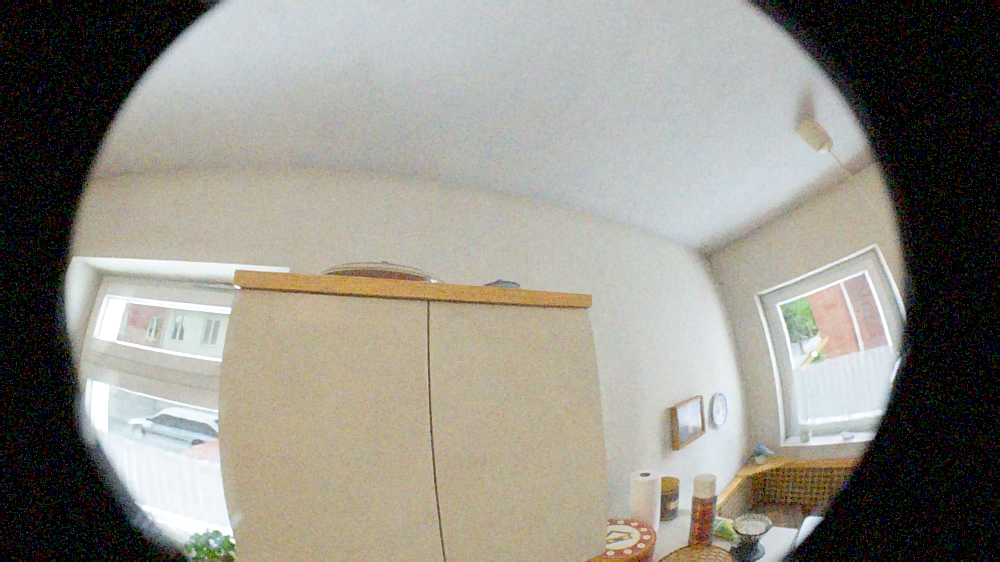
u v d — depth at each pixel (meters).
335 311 0.381
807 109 0.387
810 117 0.410
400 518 0.281
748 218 1.203
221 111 0.455
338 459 0.293
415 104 0.644
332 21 0.326
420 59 0.493
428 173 0.960
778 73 0.324
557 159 0.911
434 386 0.391
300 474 0.261
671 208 1.191
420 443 0.346
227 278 0.681
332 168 0.850
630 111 0.658
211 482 0.408
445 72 0.544
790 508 0.567
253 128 0.570
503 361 0.447
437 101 0.642
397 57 0.476
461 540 0.289
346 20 0.335
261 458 0.247
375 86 0.556
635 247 1.304
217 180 0.649
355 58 0.452
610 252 1.194
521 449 0.391
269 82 0.436
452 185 1.011
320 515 0.241
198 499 0.356
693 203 1.129
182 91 0.315
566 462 0.405
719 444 1.008
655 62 0.459
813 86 0.287
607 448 0.785
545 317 0.512
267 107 0.515
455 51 0.480
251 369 0.295
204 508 0.344
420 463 0.332
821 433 0.734
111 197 0.394
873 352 0.522
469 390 0.407
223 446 0.228
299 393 0.312
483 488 0.343
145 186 0.493
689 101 0.564
